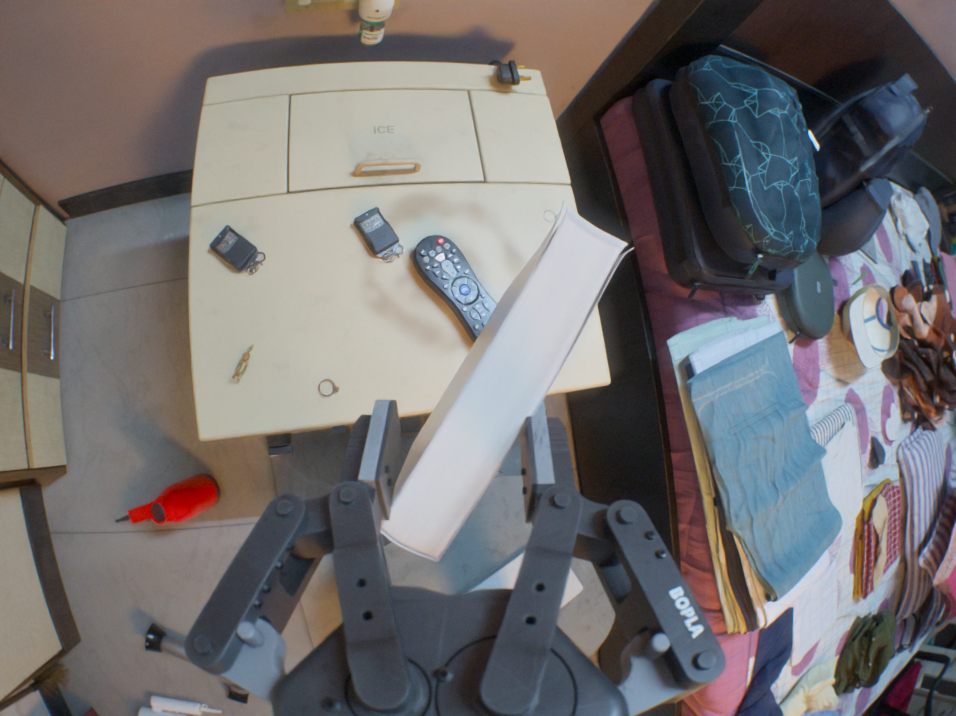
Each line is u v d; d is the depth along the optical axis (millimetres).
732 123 588
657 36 660
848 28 533
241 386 513
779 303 844
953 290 1212
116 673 785
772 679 724
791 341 834
